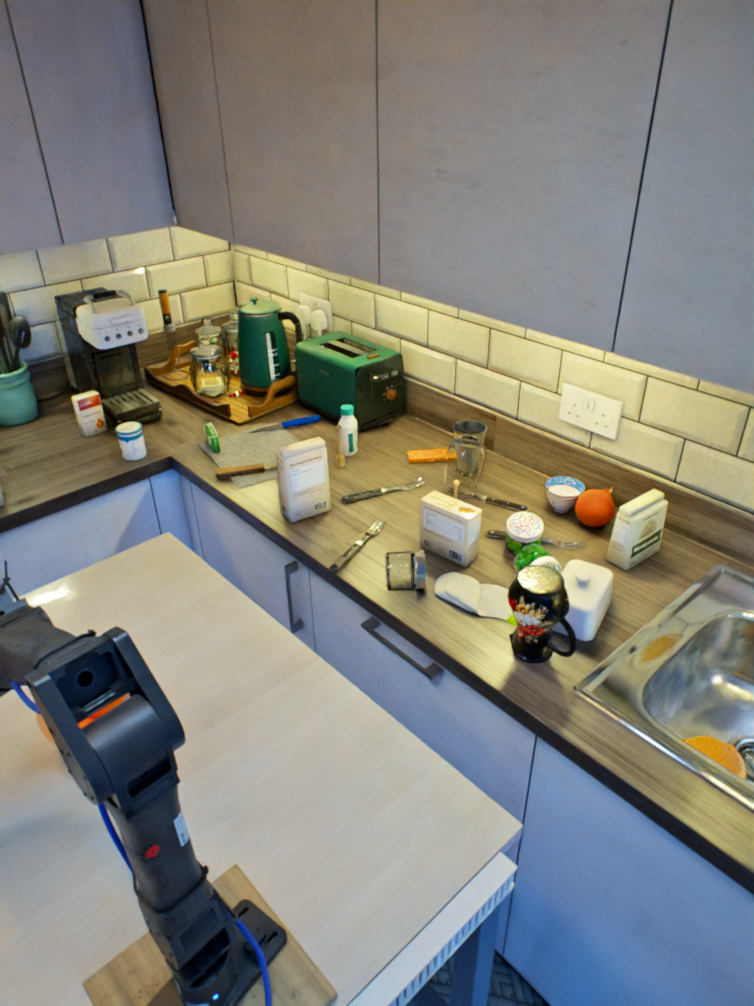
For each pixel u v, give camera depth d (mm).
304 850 953
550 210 1024
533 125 996
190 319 2397
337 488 1678
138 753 606
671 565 1411
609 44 881
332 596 1495
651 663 1192
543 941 1366
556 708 1110
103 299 1919
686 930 1051
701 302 912
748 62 780
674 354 964
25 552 1688
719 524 1417
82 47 1552
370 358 1861
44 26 1493
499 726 1216
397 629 1304
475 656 1207
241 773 1056
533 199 1038
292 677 1216
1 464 1800
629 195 931
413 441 1875
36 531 1686
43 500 1652
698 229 882
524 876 1332
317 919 877
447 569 1410
